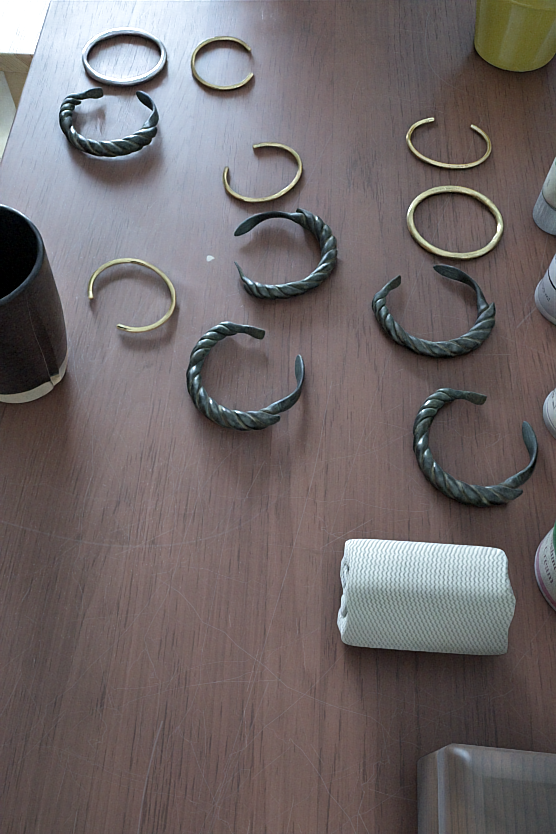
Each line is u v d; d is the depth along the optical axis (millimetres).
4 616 403
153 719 380
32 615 403
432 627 363
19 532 425
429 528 431
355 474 446
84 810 360
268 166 567
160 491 439
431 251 526
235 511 434
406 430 461
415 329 498
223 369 480
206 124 587
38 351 418
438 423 464
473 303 509
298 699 385
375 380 478
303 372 469
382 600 360
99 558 419
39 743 374
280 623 404
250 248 528
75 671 390
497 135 587
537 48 598
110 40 633
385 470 448
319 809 362
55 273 514
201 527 429
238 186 556
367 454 453
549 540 402
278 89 608
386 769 371
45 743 374
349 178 562
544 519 435
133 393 470
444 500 439
